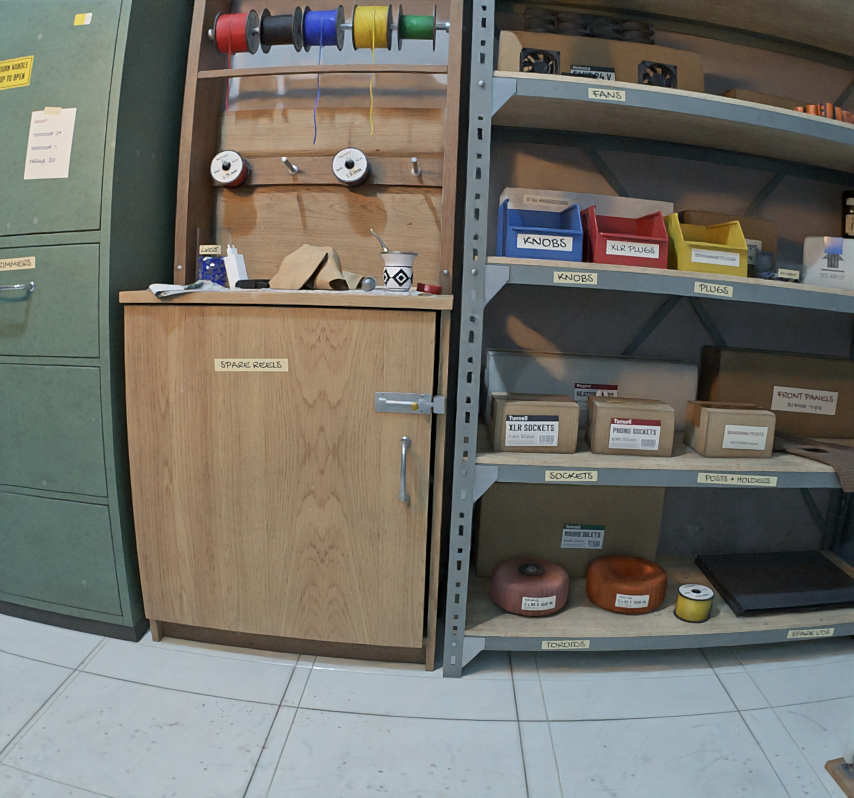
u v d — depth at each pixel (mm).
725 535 1856
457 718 1275
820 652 1464
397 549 1378
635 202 1525
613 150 1663
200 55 1472
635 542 1673
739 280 1264
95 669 1308
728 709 1268
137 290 1429
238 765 1073
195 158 1545
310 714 1259
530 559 1609
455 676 1429
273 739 1164
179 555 1399
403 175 1663
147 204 1433
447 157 1498
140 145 1354
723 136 1481
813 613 1437
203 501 1374
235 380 1326
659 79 1271
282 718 1236
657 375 1618
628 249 1285
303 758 1117
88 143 1236
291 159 1662
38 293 1295
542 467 1343
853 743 975
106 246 1274
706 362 1706
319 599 1404
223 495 1370
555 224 1518
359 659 1486
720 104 1201
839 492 1811
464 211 1710
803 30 1461
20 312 1304
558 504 1655
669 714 1270
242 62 1662
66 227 1269
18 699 1135
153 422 1347
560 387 1627
